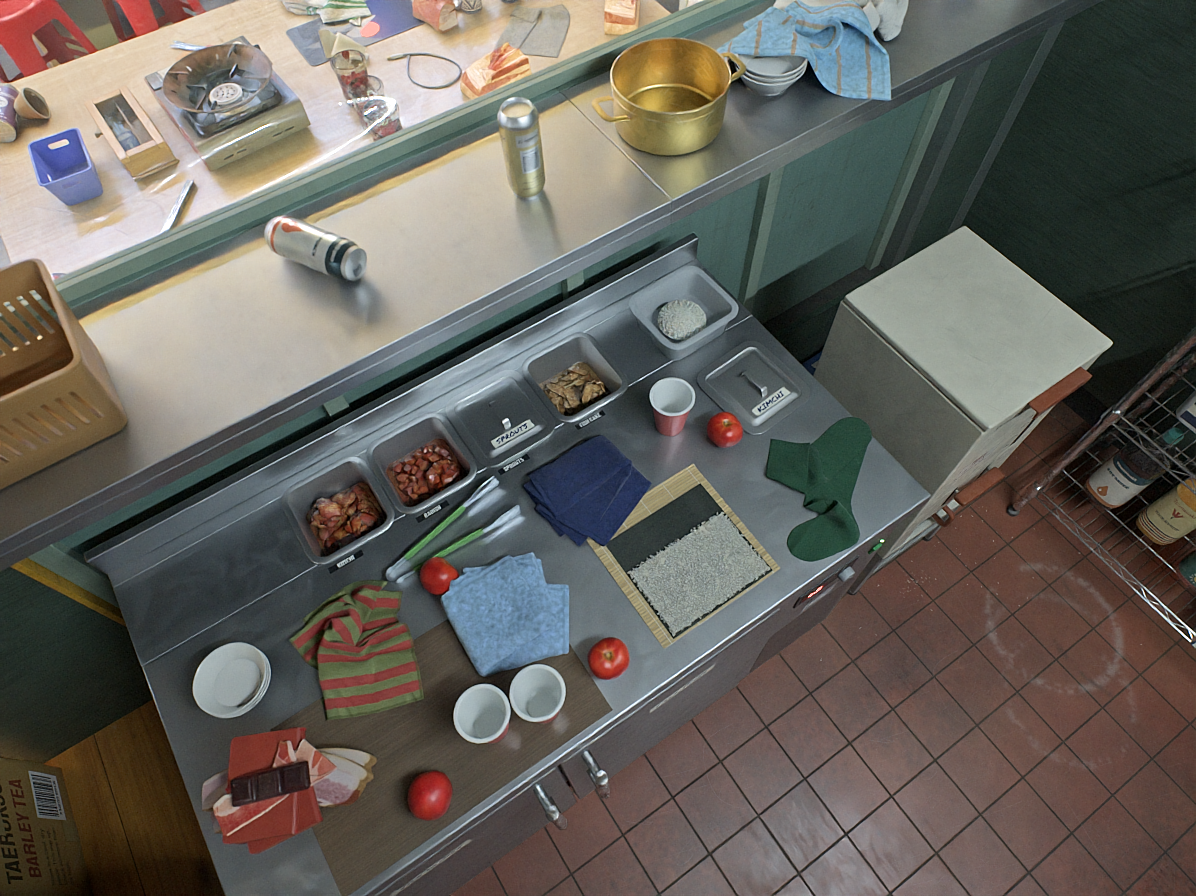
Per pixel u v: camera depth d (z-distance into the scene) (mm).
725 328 1533
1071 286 2216
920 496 1341
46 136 1922
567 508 1314
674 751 1962
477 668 1186
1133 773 1912
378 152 1113
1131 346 2151
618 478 1340
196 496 1306
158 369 955
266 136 1976
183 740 1168
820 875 1819
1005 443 1608
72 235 1869
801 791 1909
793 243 2048
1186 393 2083
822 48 1199
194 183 1943
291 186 1080
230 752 1061
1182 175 1816
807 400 1444
